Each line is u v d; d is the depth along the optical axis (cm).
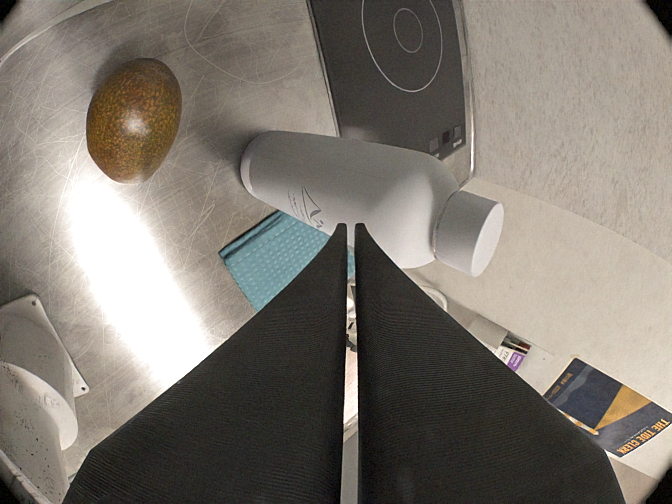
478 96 49.6
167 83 13.9
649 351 35.8
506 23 34.4
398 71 34.1
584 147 36.9
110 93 11.5
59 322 18.2
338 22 25.6
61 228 16.6
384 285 5.4
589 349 54.3
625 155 29.8
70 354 19.5
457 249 13.3
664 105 16.8
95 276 20.1
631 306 39.6
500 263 69.5
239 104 23.8
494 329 79.9
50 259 16.5
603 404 53.0
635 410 40.6
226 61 21.1
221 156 24.8
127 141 13.5
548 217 51.8
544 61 33.8
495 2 32.7
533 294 64.8
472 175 61.4
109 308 21.9
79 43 11.5
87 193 17.5
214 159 24.5
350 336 210.0
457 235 13.2
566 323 58.7
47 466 7.4
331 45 26.5
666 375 29.7
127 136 13.2
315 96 28.6
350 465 97.8
